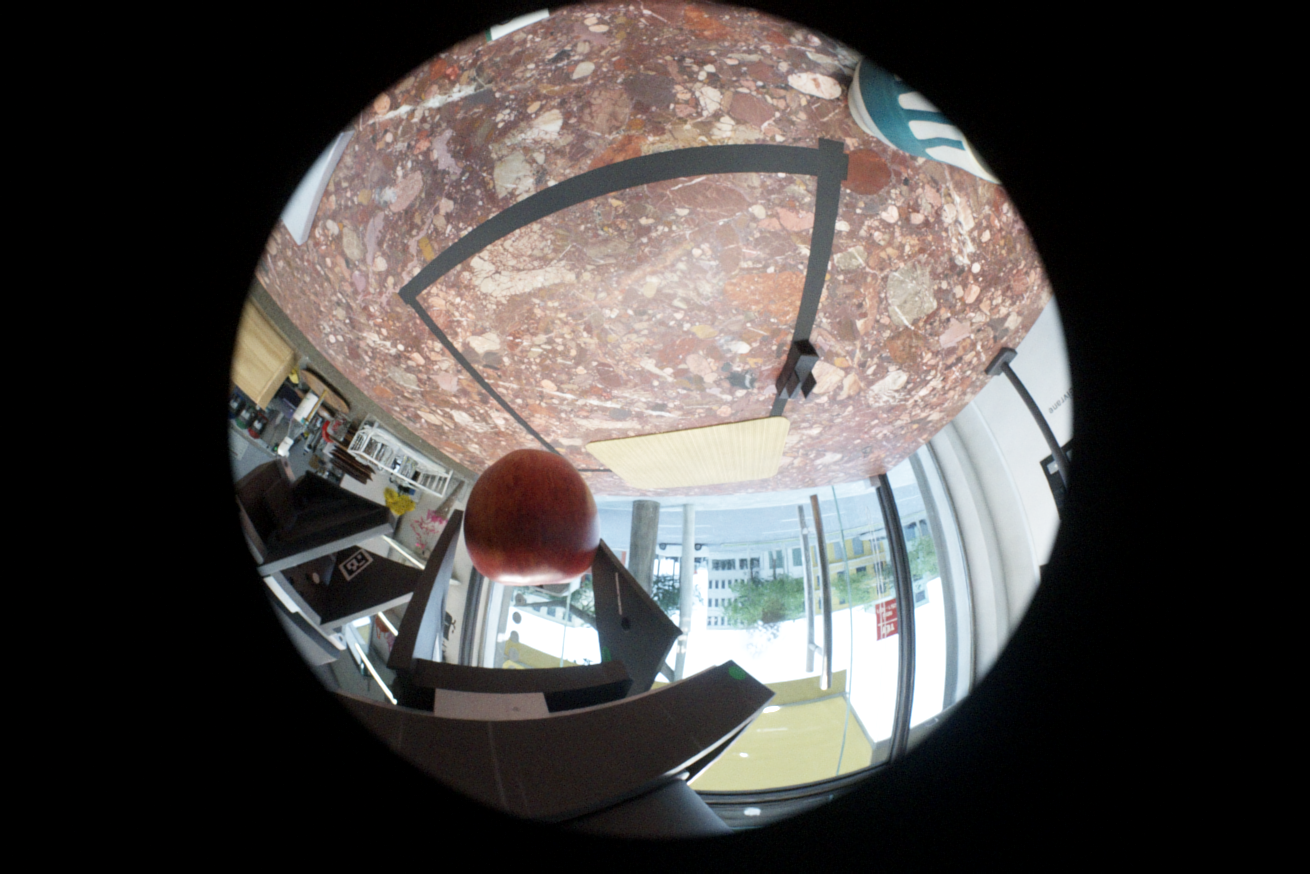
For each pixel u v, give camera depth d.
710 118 0.074
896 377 0.227
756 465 0.469
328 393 0.325
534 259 0.164
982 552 0.257
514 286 0.185
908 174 0.057
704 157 0.098
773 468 0.479
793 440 0.382
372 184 0.063
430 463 0.705
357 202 0.067
